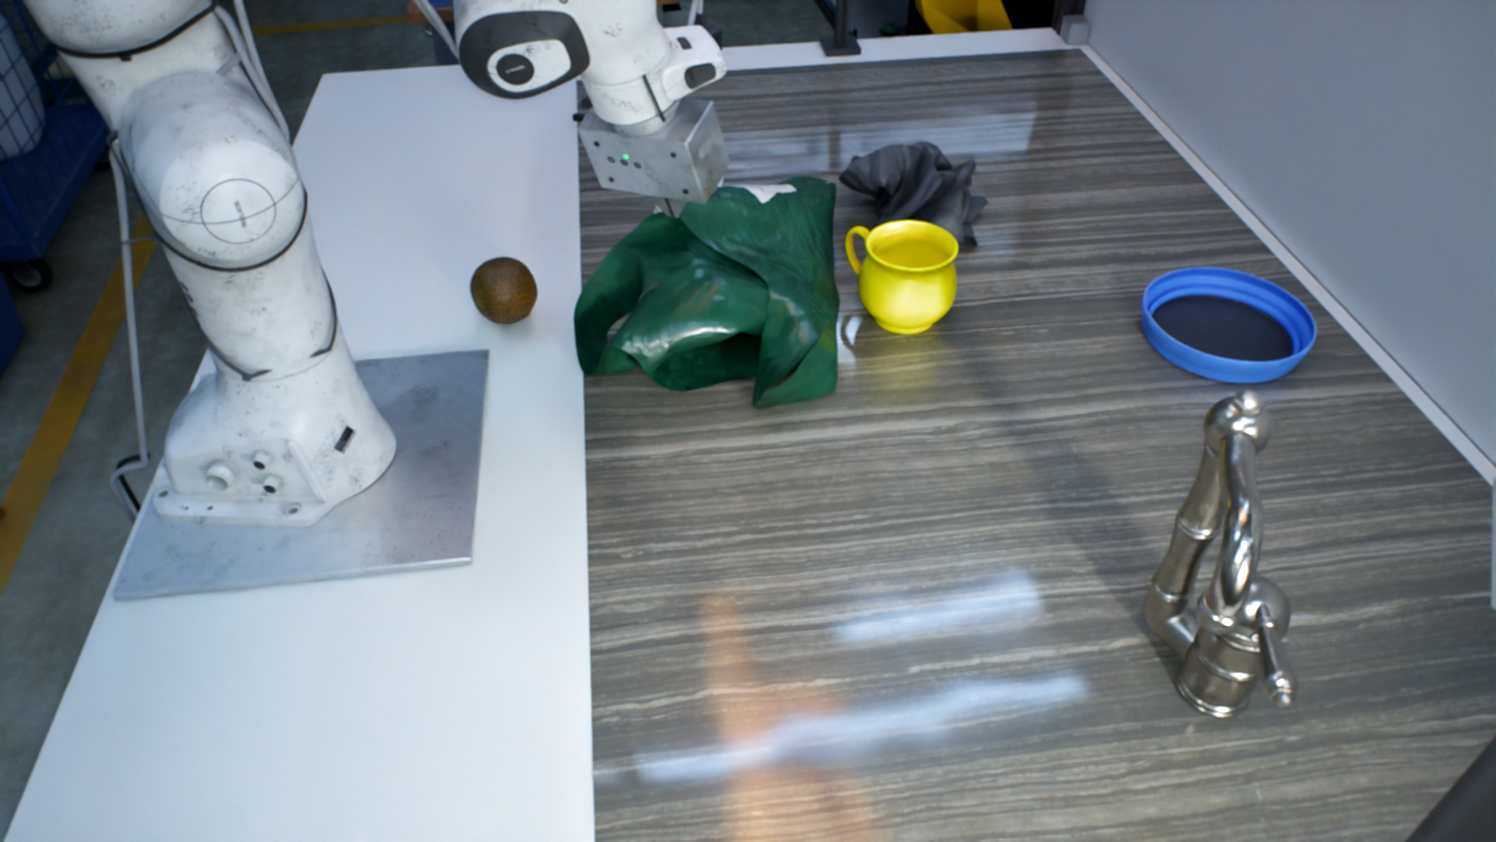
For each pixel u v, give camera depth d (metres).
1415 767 0.766
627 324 1.060
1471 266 1.010
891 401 1.085
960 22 2.012
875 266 1.130
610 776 0.770
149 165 0.709
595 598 0.895
